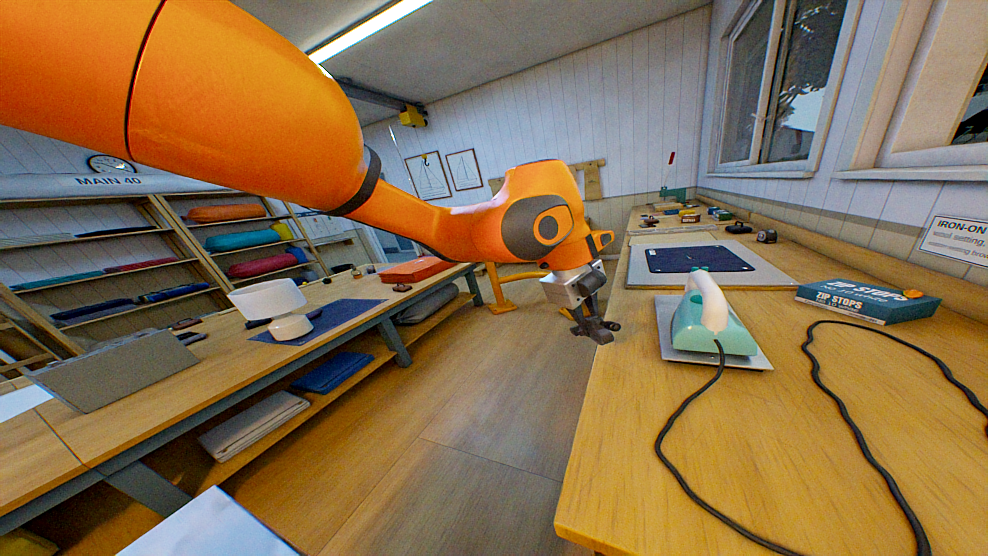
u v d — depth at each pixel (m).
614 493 0.306
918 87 0.660
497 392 1.533
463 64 2.711
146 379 1.139
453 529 0.920
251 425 1.278
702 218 1.828
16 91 0.097
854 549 0.237
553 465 1.083
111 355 1.063
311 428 1.472
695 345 0.476
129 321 2.981
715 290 0.461
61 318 2.395
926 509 0.255
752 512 0.272
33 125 0.110
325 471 1.206
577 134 3.158
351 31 1.955
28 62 0.092
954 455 0.294
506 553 0.838
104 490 1.091
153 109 0.110
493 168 3.726
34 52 0.091
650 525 0.273
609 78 2.802
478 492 1.025
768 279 0.741
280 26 1.836
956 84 0.638
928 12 0.629
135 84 0.104
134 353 1.116
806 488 0.284
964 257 0.518
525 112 3.240
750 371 0.452
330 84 0.151
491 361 1.832
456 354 1.980
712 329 0.453
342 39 2.006
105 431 0.889
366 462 1.220
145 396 1.065
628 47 2.634
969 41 0.605
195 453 1.211
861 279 0.699
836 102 0.862
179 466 1.154
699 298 0.547
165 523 0.396
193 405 0.959
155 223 3.113
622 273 1.006
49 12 0.088
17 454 0.842
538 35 2.401
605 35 2.568
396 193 0.292
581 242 0.364
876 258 0.694
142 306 2.769
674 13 2.377
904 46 0.663
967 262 0.514
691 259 0.985
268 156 0.139
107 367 1.052
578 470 0.336
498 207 0.280
